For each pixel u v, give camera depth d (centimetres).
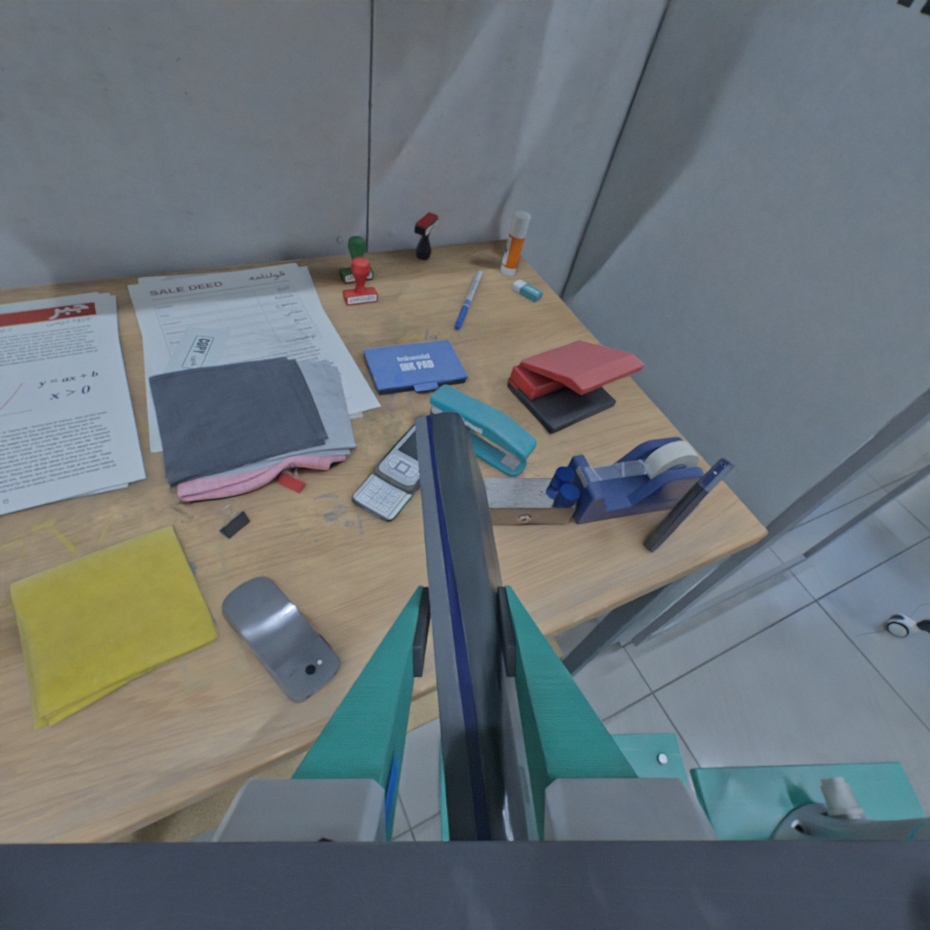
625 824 5.8
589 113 78.5
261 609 41.8
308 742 38.1
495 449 57.6
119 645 39.4
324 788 6.3
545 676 9.3
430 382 61.7
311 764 7.0
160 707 37.8
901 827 37.8
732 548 55.6
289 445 51.6
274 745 37.6
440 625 11.9
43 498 45.5
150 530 45.9
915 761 120.4
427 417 15.7
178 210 64.2
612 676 120.6
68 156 55.6
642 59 75.6
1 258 60.0
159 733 36.8
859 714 125.1
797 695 125.5
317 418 54.9
